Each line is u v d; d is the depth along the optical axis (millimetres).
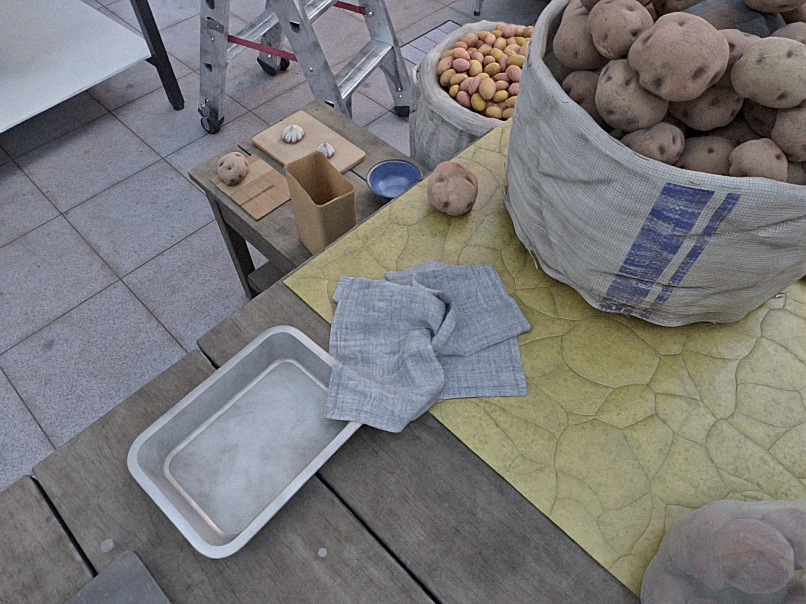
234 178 1186
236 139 2079
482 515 539
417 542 524
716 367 634
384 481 557
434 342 610
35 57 1975
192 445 573
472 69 1240
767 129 517
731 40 486
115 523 529
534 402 607
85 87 1880
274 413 595
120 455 568
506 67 1247
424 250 730
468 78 1214
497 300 684
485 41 1297
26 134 2084
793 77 439
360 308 651
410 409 568
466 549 521
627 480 557
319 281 699
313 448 573
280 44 2176
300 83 2290
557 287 698
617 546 521
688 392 616
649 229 529
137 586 485
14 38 2048
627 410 603
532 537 528
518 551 520
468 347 640
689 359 641
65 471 557
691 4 555
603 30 502
